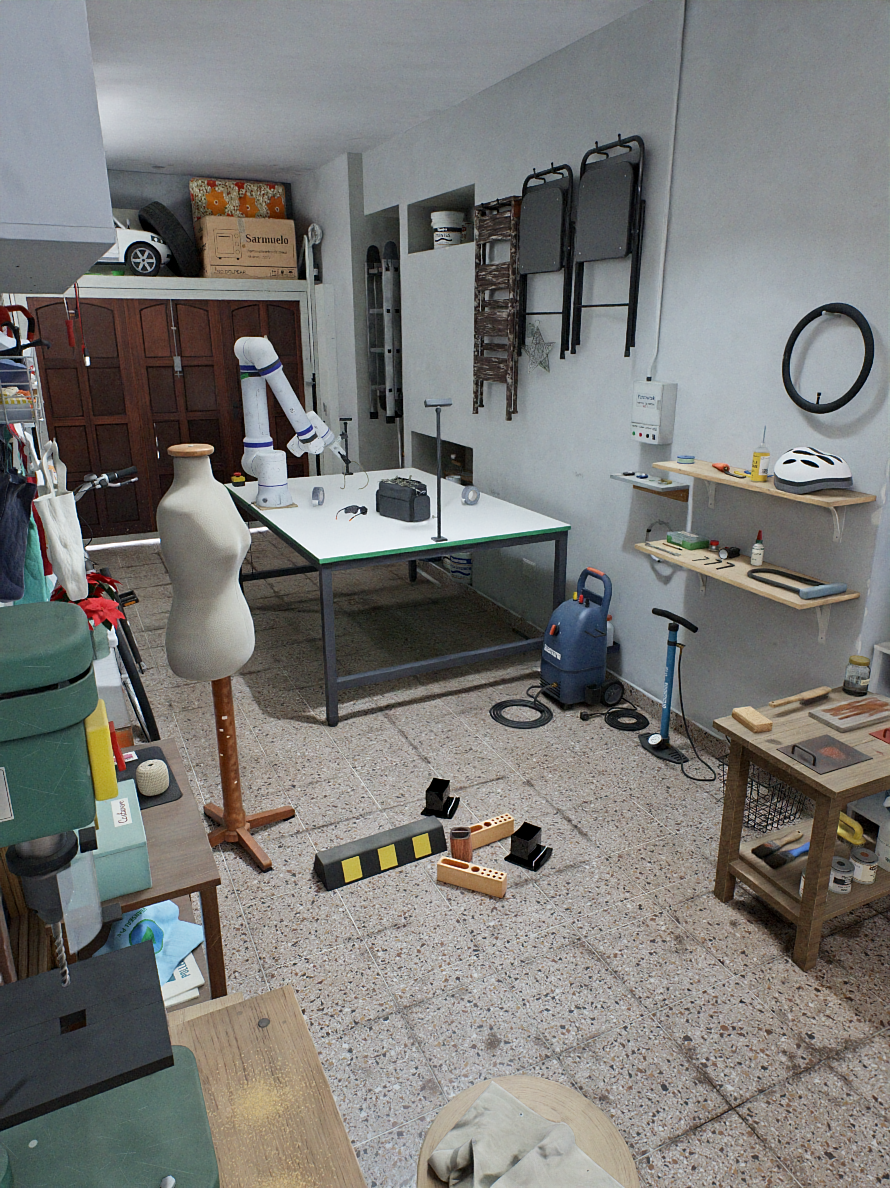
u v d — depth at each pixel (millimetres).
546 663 3930
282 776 3328
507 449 4725
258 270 6722
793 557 2964
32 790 692
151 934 2099
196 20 3428
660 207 3335
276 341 6911
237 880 2712
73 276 2595
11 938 2185
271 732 3686
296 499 4627
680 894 2638
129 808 1819
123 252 6276
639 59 3334
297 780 3299
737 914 2551
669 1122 1898
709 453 3271
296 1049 1026
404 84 4329
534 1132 1237
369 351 6268
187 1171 854
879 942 2441
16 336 2332
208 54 3855
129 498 6750
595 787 3241
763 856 2543
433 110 4856
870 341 2535
